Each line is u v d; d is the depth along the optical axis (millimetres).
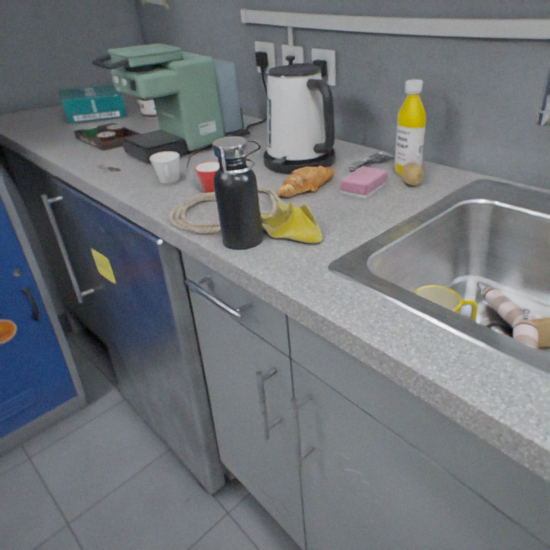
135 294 1249
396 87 1207
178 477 1518
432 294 887
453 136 1146
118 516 1433
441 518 741
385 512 848
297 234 870
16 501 1499
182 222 933
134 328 1362
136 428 1682
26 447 1653
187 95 1251
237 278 834
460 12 1038
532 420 531
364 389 758
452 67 1090
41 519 1446
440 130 1164
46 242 1850
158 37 1879
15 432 1625
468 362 604
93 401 1797
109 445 1633
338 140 1377
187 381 1217
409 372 604
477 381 578
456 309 820
